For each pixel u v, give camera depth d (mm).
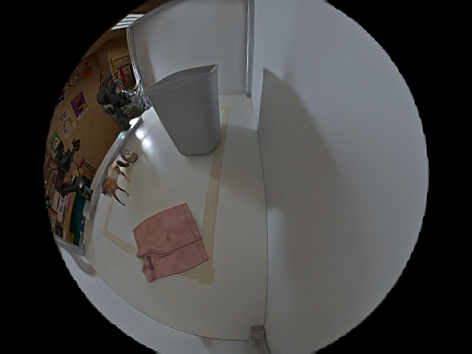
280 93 205
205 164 439
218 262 261
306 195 131
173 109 269
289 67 137
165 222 307
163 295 179
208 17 263
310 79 94
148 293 168
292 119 167
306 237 116
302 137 141
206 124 339
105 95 210
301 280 96
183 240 284
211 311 170
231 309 177
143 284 184
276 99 236
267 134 347
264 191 377
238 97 796
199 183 394
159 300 163
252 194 372
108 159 434
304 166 139
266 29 176
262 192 375
